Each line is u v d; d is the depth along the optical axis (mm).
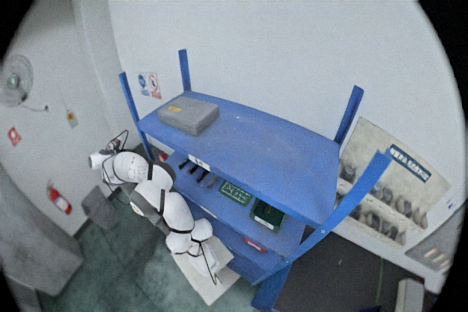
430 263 318
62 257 1108
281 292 663
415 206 383
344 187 567
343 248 766
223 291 1432
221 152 526
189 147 547
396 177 428
